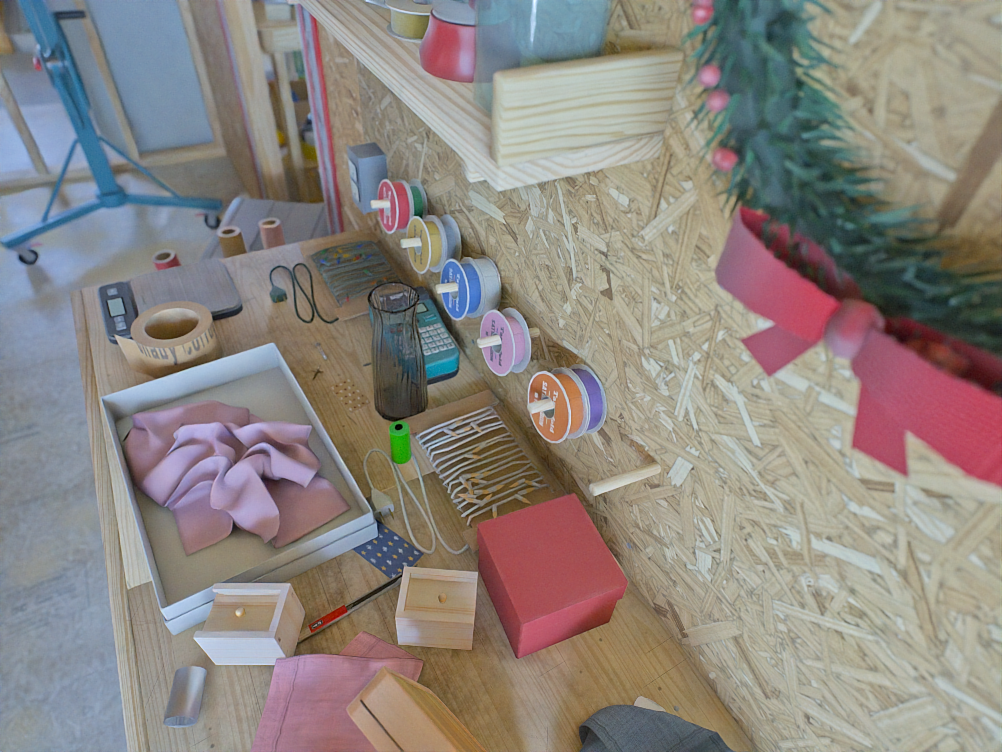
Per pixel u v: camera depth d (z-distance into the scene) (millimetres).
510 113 430
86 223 2909
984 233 334
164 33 3109
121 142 3311
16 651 1564
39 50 2262
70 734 1443
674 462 634
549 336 786
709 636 673
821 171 366
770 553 551
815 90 356
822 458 470
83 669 1541
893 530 436
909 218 332
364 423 950
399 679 561
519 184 471
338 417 956
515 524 731
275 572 743
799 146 348
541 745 653
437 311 1080
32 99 3795
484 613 749
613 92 460
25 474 1927
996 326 294
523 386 900
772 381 490
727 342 520
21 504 1854
